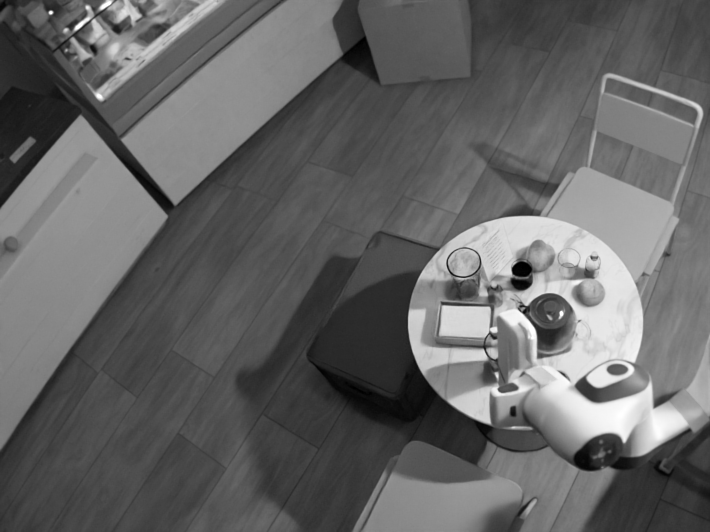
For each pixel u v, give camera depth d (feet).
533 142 8.702
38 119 7.711
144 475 7.614
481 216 8.270
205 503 7.163
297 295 8.469
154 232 9.678
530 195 8.214
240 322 8.508
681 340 6.481
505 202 8.276
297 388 7.681
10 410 8.234
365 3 9.026
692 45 8.837
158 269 9.557
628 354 4.287
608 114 5.767
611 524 5.683
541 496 6.083
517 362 2.852
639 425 2.435
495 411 2.703
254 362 8.081
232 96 9.521
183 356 8.481
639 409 2.381
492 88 9.552
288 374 7.830
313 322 8.151
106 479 7.739
